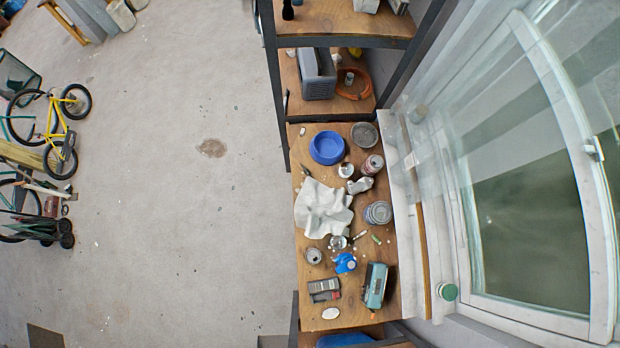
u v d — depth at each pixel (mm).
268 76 2025
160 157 1829
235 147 1847
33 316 1397
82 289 1520
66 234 1533
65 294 1494
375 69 1061
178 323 1495
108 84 2057
